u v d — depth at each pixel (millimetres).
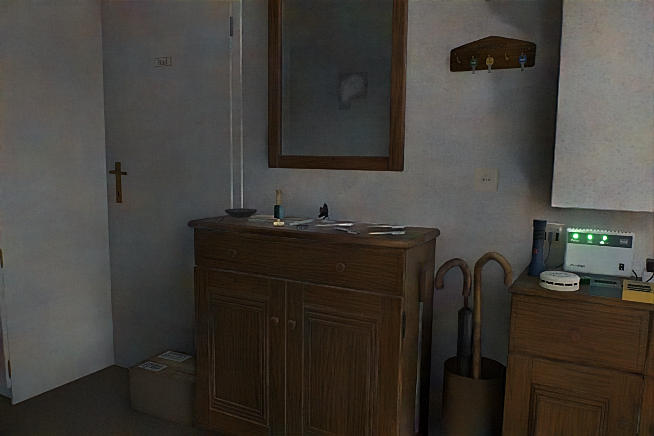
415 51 1879
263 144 2244
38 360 2476
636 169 1457
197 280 2048
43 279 2473
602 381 1380
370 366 1706
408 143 1928
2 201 2277
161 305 2616
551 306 1424
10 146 2290
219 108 2308
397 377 1669
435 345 1957
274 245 1850
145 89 2517
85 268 2671
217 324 2009
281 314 1867
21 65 2305
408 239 1632
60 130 2495
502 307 1822
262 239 1874
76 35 2529
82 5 2543
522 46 1688
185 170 2443
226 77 2272
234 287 1960
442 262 1911
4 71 2241
